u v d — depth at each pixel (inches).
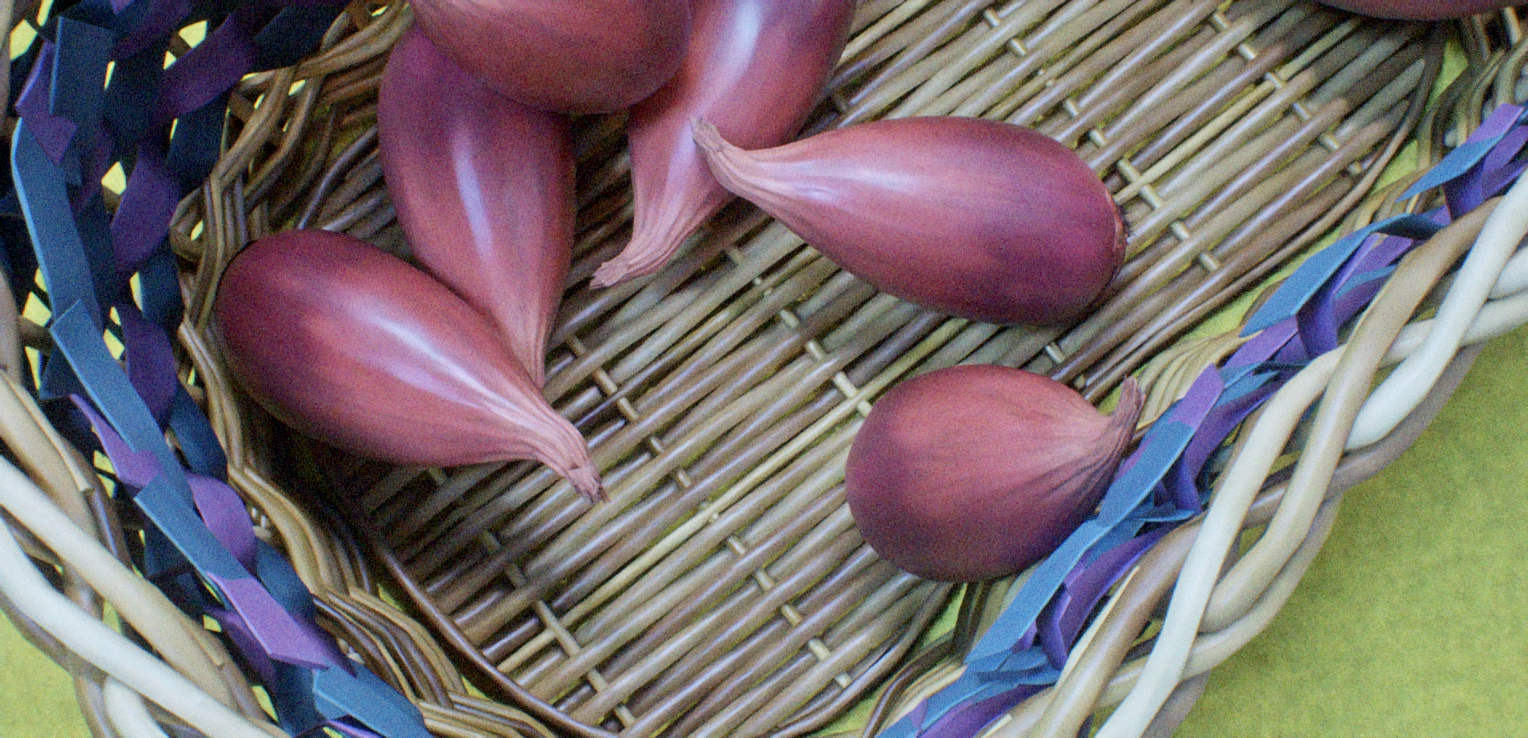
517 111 15.75
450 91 15.72
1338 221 17.67
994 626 12.41
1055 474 13.70
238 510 14.79
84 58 13.10
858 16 17.75
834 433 16.99
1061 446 13.61
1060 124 17.74
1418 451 17.16
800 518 16.60
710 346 17.02
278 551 16.33
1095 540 12.35
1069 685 11.29
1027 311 15.95
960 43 17.87
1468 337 12.01
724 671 16.37
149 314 15.35
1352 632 16.76
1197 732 16.53
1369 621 16.78
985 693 13.82
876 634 16.35
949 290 15.75
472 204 15.58
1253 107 17.93
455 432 14.77
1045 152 15.88
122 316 14.81
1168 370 16.56
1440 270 12.04
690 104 15.89
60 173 13.00
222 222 16.29
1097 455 13.40
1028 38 17.94
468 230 15.59
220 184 16.50
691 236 17.42
